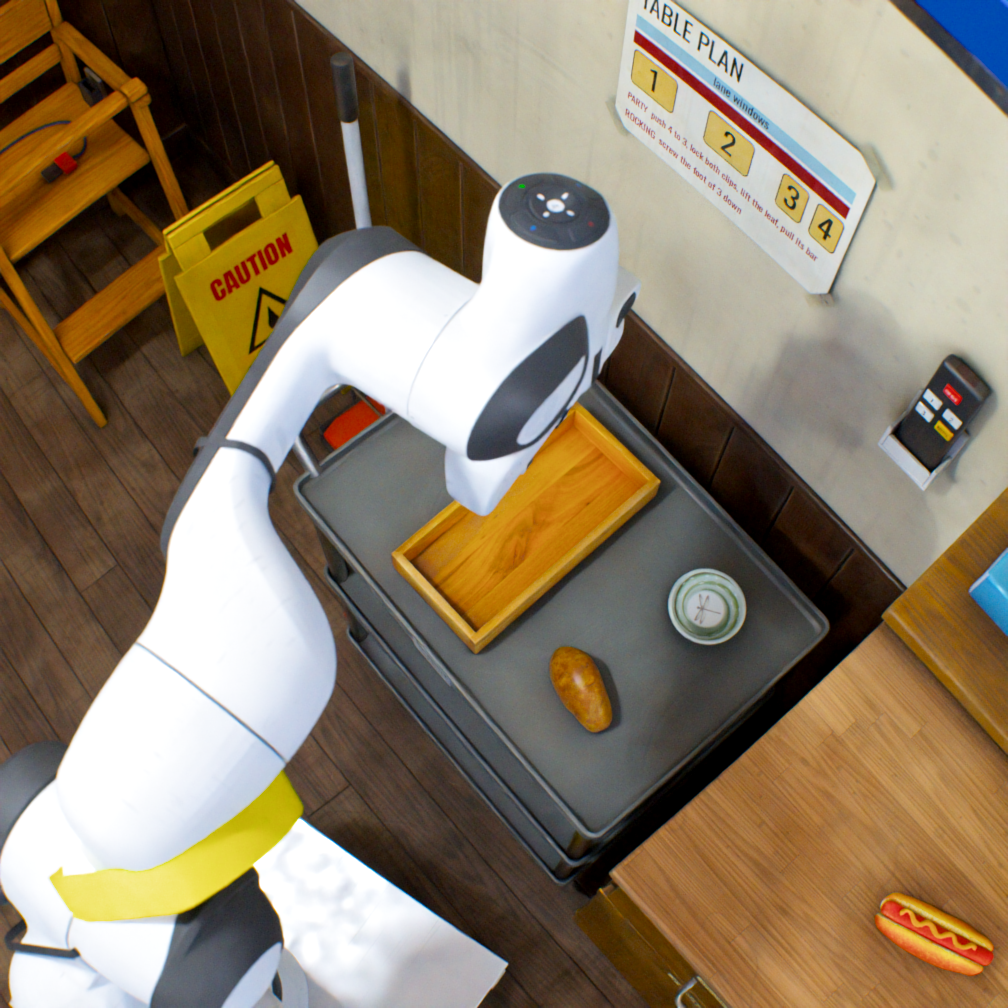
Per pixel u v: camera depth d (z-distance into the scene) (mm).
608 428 1559
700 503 1517
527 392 707
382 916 1305
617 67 1159
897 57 837
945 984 1213
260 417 704
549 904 2060
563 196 715
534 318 706
